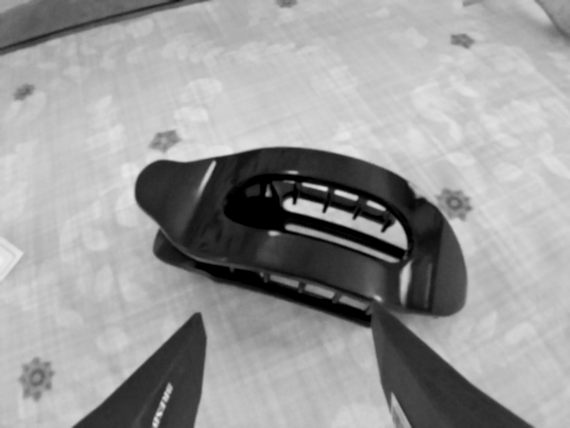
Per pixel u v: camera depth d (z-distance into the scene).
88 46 0.281
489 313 0.156
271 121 0.223
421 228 0.139
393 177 0.143
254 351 0.155
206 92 0.240
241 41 0.267
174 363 0.085
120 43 0.279
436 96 0.225
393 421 0.090
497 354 0.147
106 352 0.158
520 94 0.223
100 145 0.223
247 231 0.133
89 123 0.234
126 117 0.234
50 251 0.187
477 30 0.259
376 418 0.139
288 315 0.162
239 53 0.260
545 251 0.168
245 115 0.227
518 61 0.239
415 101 0.224
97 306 0.170
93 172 0.212
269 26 0.275
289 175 0.143
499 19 0.265
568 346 0.145
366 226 0.182
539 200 0.183
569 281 0.160
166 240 0.175
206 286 0.172
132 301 0.170
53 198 0.205
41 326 0.166
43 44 0.291
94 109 0.241
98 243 0.187
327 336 0.156
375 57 0.248
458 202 0.186
